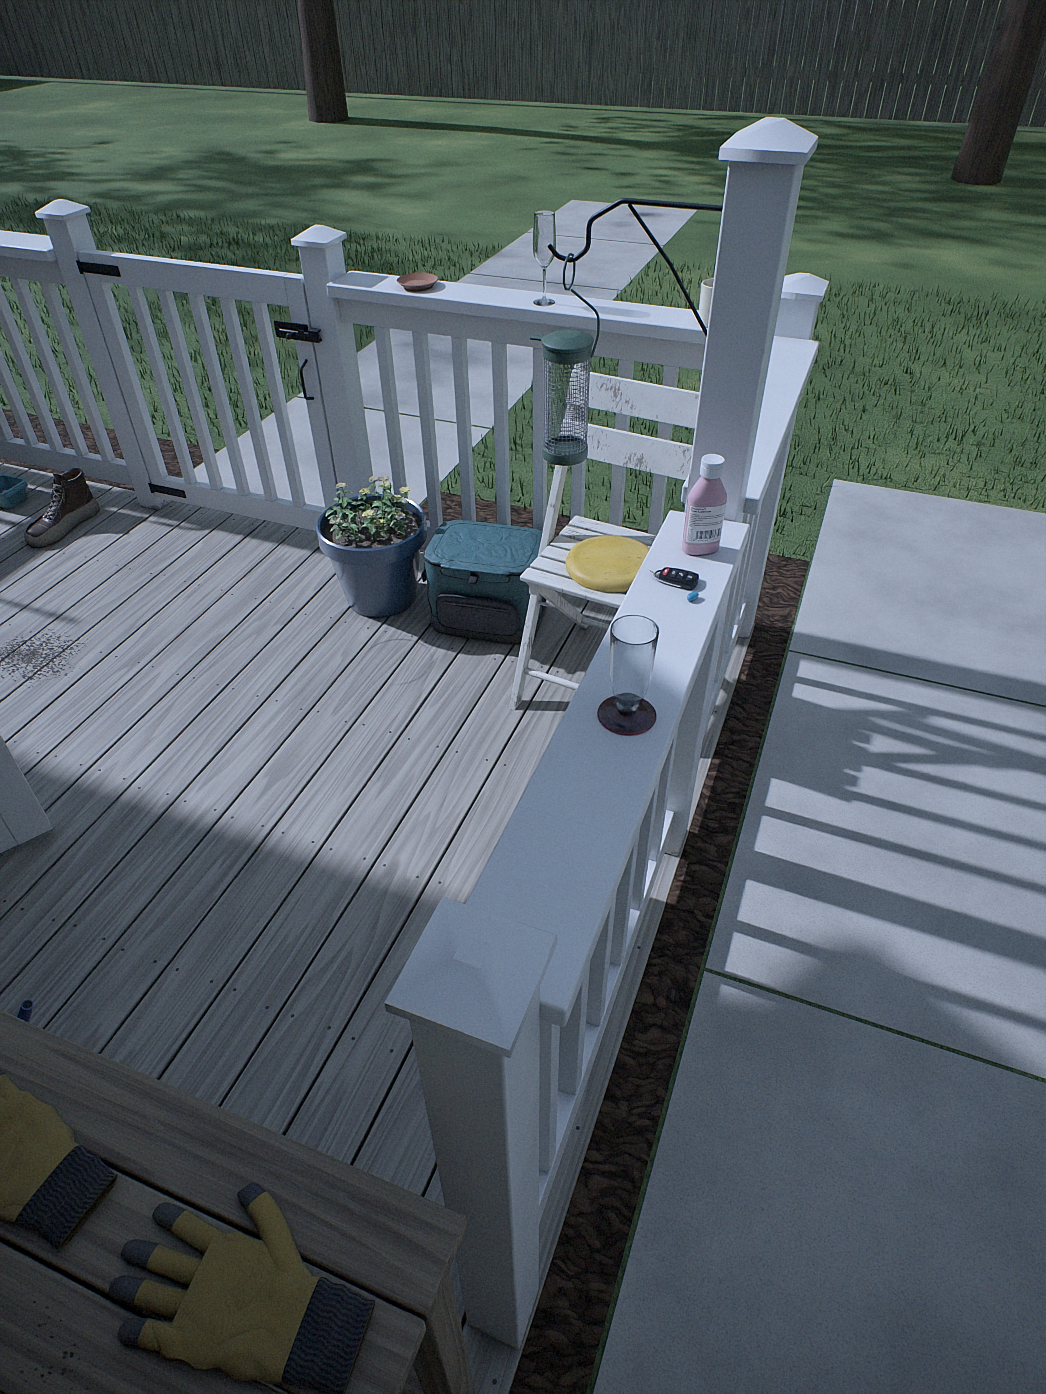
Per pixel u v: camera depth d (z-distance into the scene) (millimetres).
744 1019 1794
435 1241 758
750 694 2537
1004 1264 1466
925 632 2744
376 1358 697
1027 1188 1552
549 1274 1463
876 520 3248
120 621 2834
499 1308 1263
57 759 2371
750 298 1264
